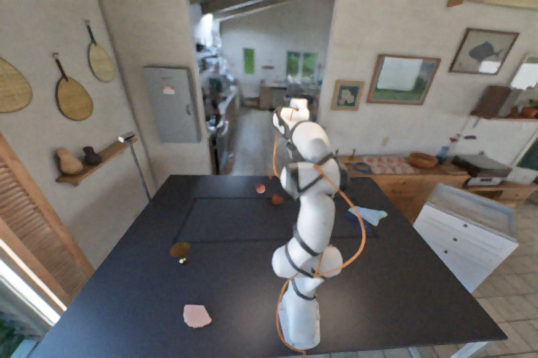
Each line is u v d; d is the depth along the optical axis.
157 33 1.675
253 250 1.157
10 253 0.909
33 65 1.098
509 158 2.740
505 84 2.195
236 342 0.788
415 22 1.814
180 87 1.799
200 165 2.341
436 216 1.755
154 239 1.180
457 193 2.079
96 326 0.804
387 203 1.620
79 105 1.366
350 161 2.340
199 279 0.993
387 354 1.492
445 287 1.037
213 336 0.800
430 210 1.768
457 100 2.237
